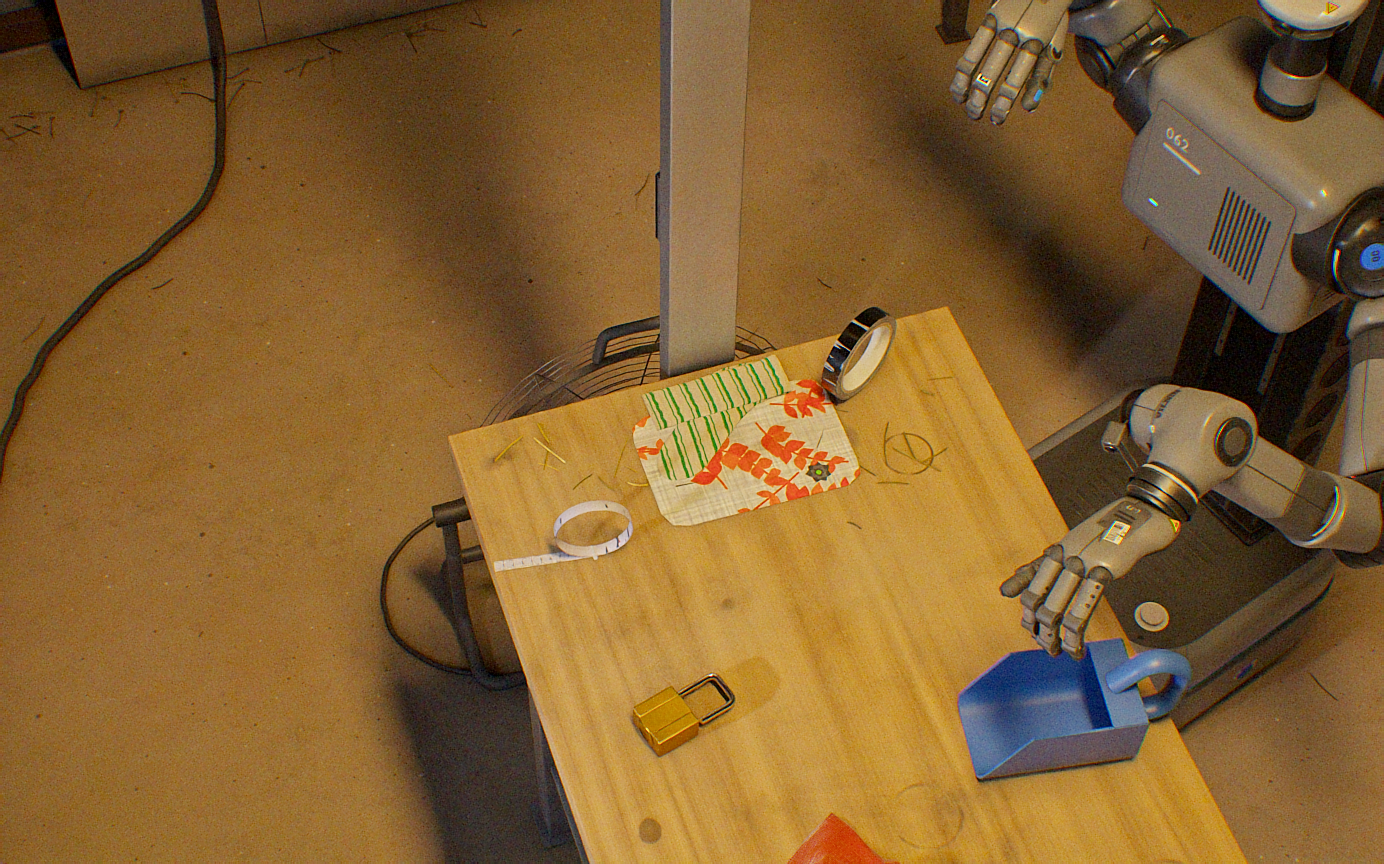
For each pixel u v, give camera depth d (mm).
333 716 3034
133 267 3541
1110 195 3666
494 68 3856
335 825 2928
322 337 3465
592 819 1992
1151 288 3535
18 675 3072
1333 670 3083
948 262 3568
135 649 3100
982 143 3741
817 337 3467
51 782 2965
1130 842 1978
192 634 3117
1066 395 3395
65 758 2989
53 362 3433
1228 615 2846
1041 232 3611
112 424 3355
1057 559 1796
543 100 3804
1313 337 2582
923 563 2170
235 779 2971
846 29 3923
